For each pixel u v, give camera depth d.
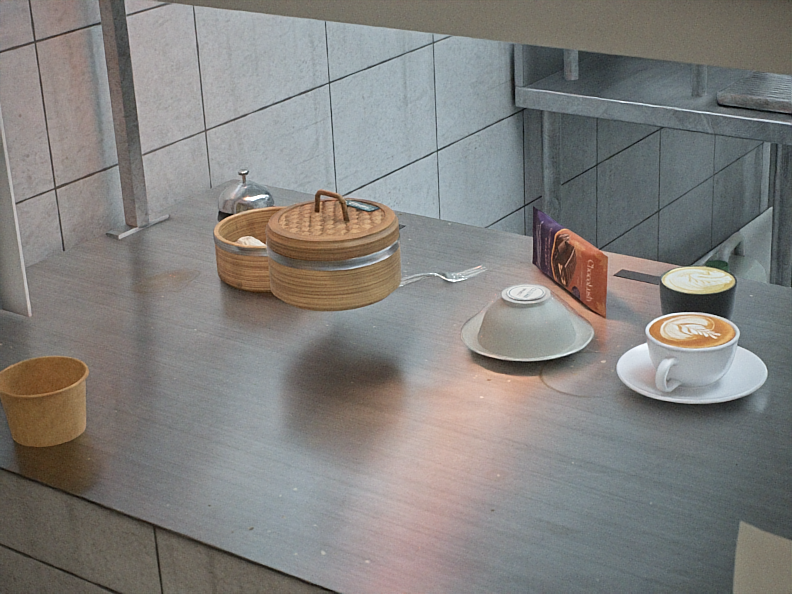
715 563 1.315
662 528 1.370
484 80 2.916
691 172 3.760
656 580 1.288
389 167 2.716
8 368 1.592
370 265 1.697
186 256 2.050
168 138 2.248
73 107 2.086
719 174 3.900
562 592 1.279
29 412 1.540
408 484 1.455
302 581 1.316
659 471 1.464
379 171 2.694
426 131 2.789
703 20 1.206
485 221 3.016
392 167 2.724
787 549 1.137
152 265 2.025
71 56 2.066
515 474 1.472
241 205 2.130
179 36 2.226
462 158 2.905
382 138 2.682
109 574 1.531
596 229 3.407
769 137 2.708
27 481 1.560
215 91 2.311
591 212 3.372
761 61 1.190
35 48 2.013
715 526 1.369
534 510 1.409
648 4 1.229
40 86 2.032
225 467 1.503
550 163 3.024
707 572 1.296
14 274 1.858
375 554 1.346
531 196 3.144
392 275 1.729
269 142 2.436
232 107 2.349
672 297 1.725
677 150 3.671
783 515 1.381
